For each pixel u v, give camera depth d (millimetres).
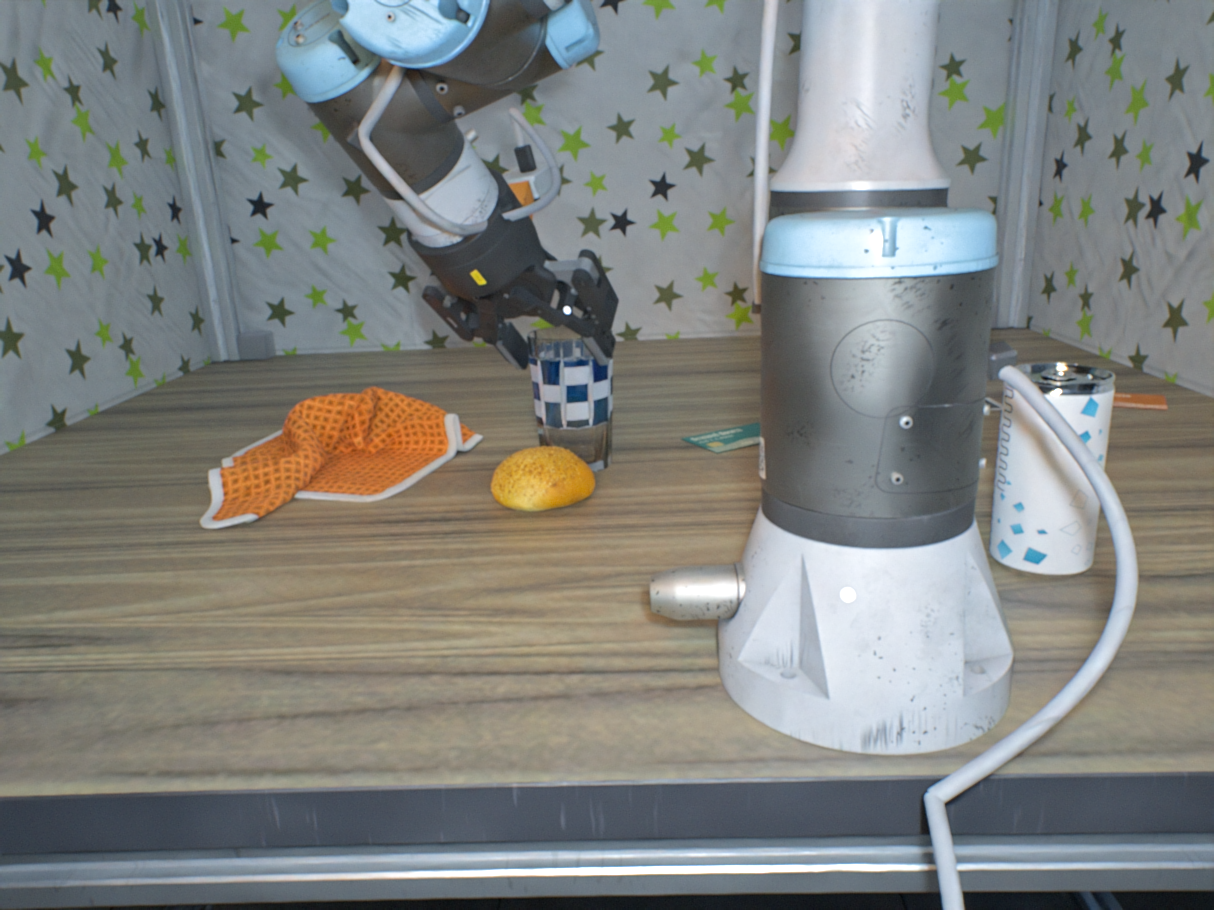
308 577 552
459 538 601
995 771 347
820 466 353
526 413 918
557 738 380
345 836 364
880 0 414
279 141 1235
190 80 1180
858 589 356
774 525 383
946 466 347
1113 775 345
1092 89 1049
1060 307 1142
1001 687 372
